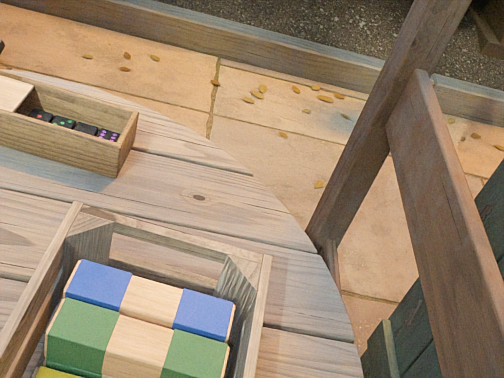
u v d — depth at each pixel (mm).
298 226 717
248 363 447
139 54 1932
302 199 1608
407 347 906
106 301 472
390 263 1513
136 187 696
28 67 1727
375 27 2350
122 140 672
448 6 670
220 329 480
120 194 681
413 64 721
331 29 2285
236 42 2017
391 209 1674
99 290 478
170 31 2000
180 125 802
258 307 488
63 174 681
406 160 687
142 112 802
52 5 1955
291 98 1972
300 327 607
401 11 2435
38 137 670
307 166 1721
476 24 2510
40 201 641
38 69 1733
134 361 444
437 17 679
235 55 2050
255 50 2034
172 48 2013
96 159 679
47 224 621
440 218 574
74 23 1968
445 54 2370
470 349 476
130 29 2001
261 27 2207
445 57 2362
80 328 449
